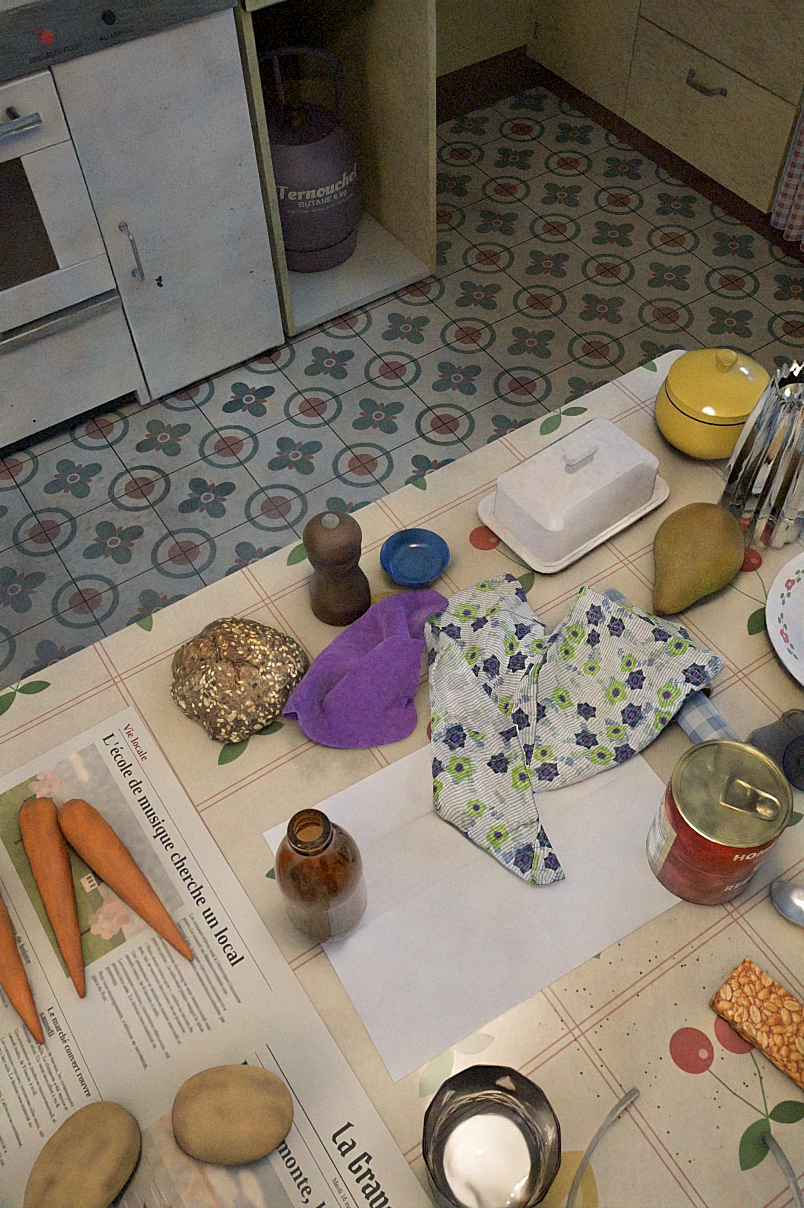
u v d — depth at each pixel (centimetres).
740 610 92.5
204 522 199.1
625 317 230.9
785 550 96.3
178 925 77.1
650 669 83.9
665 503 100.1
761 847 68.5
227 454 209.6
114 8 155.7
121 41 159.5
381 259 238.0
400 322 232.1
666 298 234.3
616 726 84.3
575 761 82.3
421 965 74.9
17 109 157.8
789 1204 65.7
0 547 196.9
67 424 209.6
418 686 88.8
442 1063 71.1
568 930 76.1
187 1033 72.6
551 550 93.9
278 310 215.8
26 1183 67.5
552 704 85.2
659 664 83.4
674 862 74.0
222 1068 67.8
